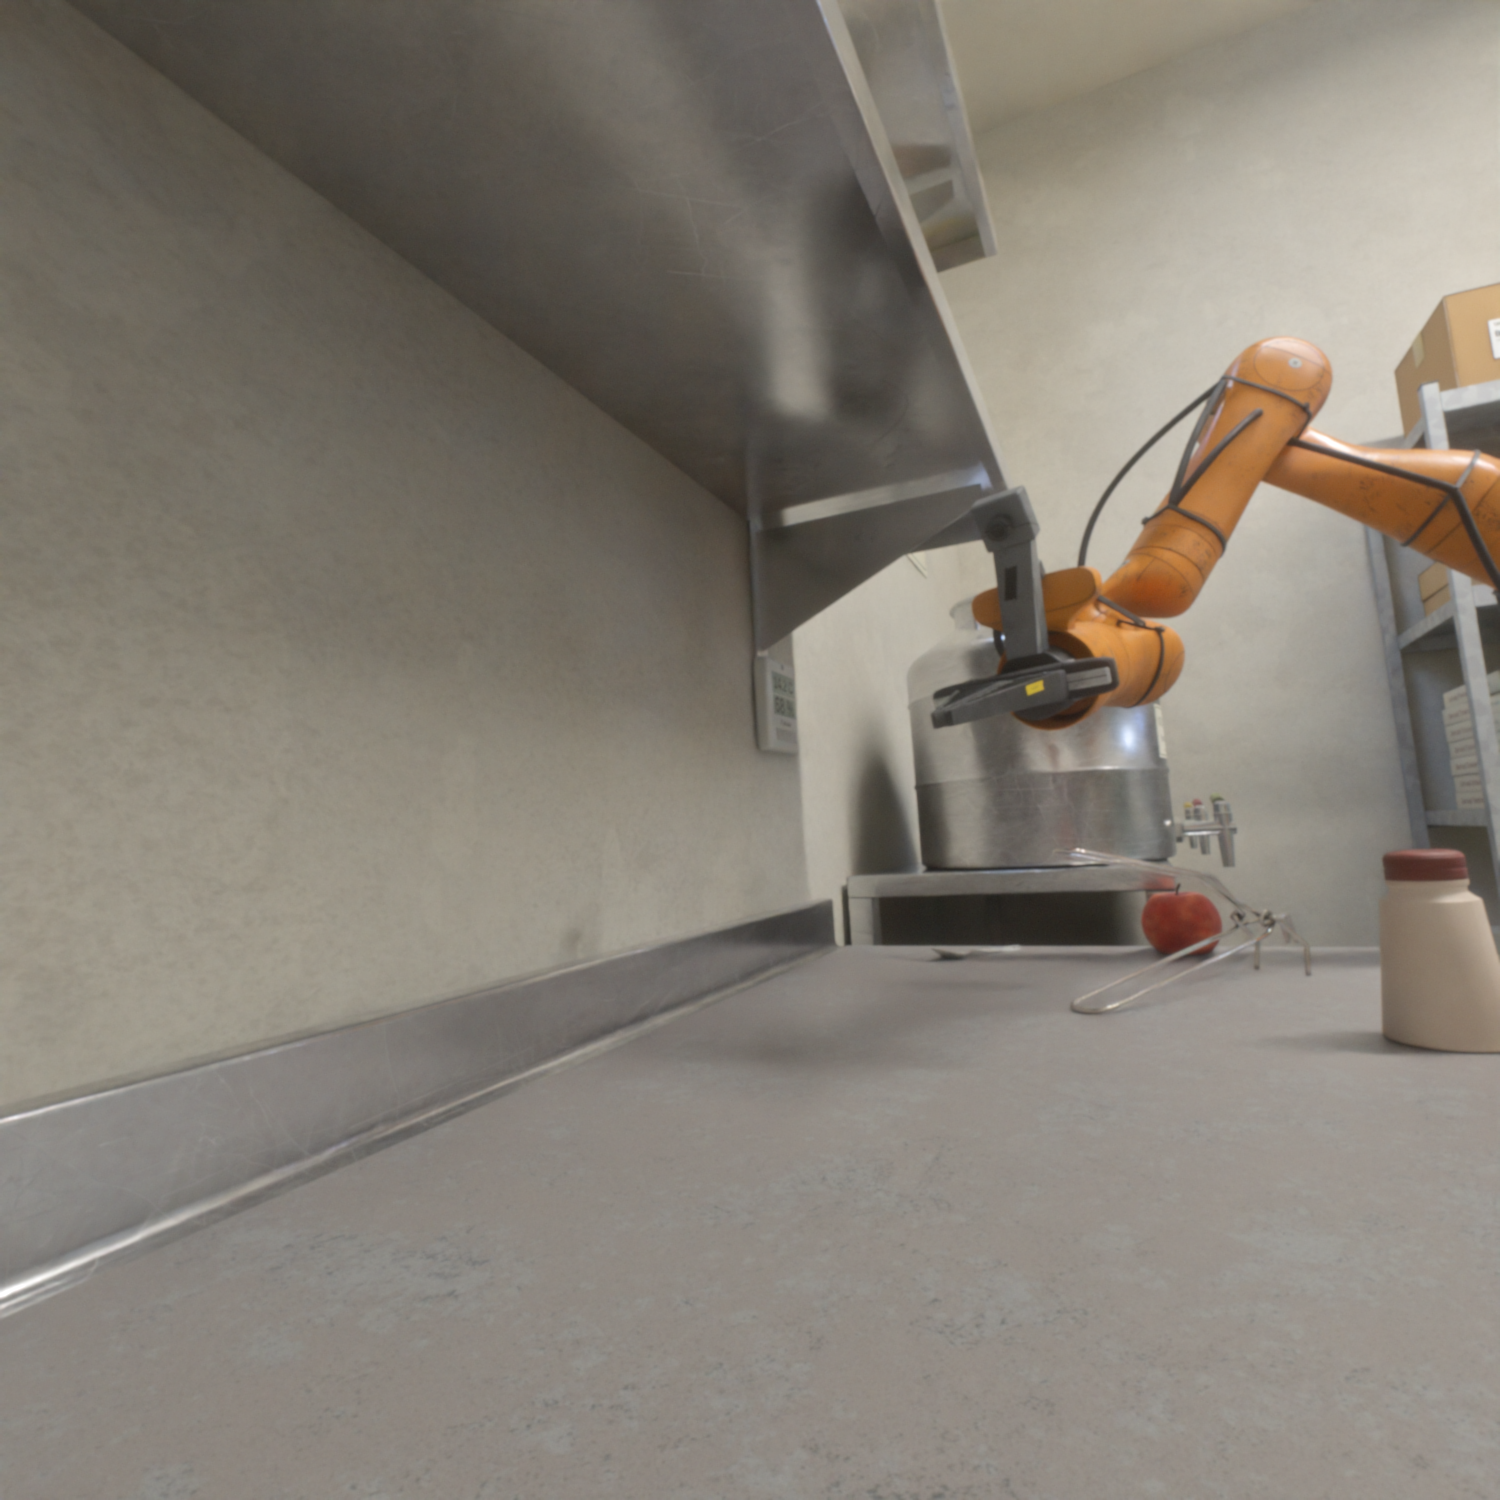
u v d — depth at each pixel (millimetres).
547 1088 485
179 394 393
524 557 613
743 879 894
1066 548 2266
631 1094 464
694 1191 331
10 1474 194
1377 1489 169
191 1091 338
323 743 444
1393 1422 187
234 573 409
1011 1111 403
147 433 378
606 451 730
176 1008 364
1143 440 2208
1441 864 476
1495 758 1458
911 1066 489
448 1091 459
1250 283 2134
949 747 1186
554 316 596
